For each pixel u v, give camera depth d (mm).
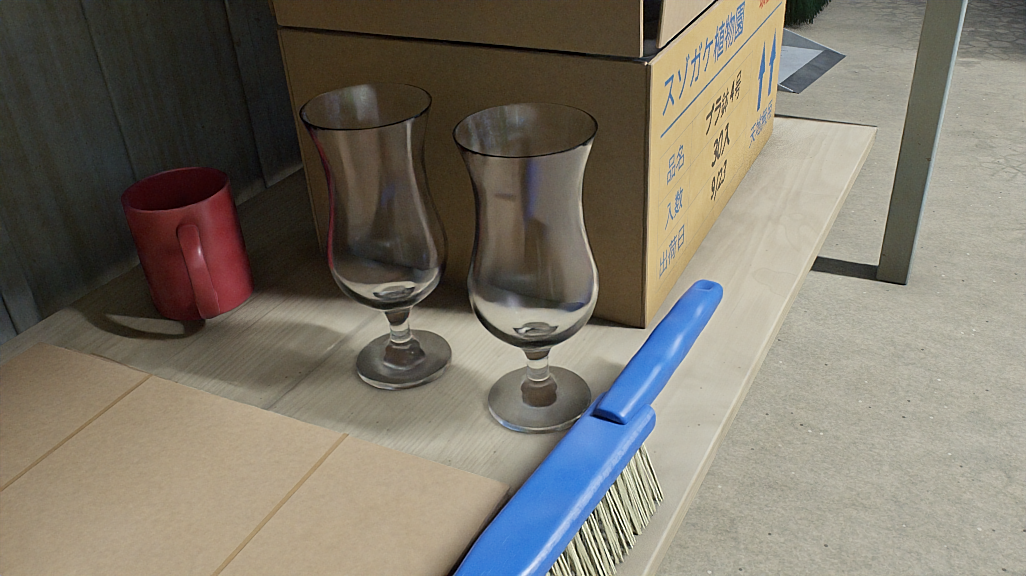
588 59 568
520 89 602
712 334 645
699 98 663
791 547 712
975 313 971
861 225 1154
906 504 743
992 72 1606
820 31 1879
